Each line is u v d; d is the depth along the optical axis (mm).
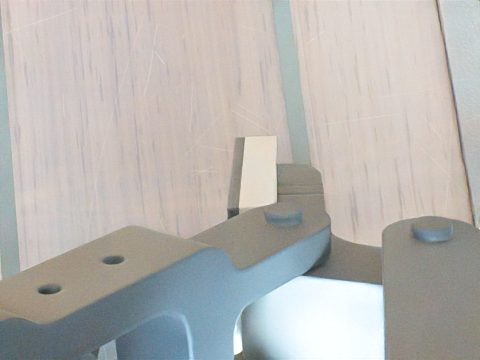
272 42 367
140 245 123
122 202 360
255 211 146
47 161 366
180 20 372
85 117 368
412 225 135
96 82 370
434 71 358
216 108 364
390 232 137
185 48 370
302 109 362
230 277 126
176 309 119
